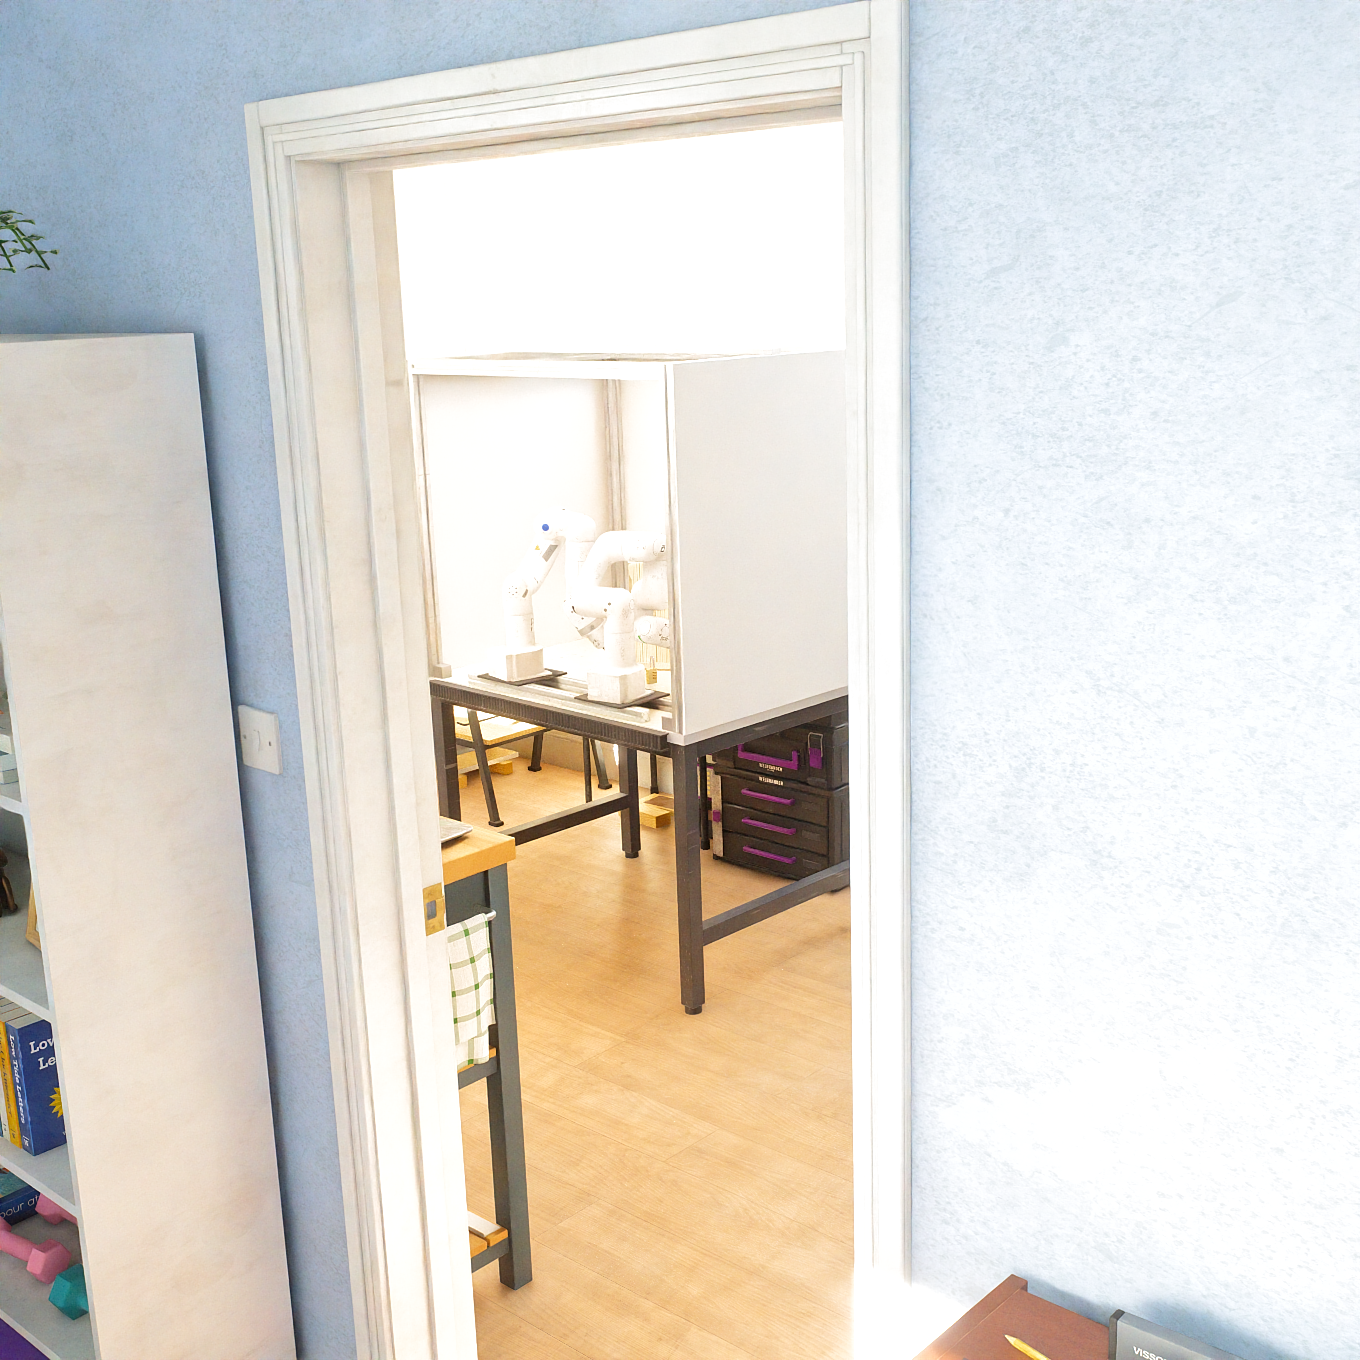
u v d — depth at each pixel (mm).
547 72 1657
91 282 2361
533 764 6459
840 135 5083
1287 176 1208
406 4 1805
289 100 1945
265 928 2385
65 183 2356
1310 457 1236
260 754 2287
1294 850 1306
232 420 2189
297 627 2147
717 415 4005
